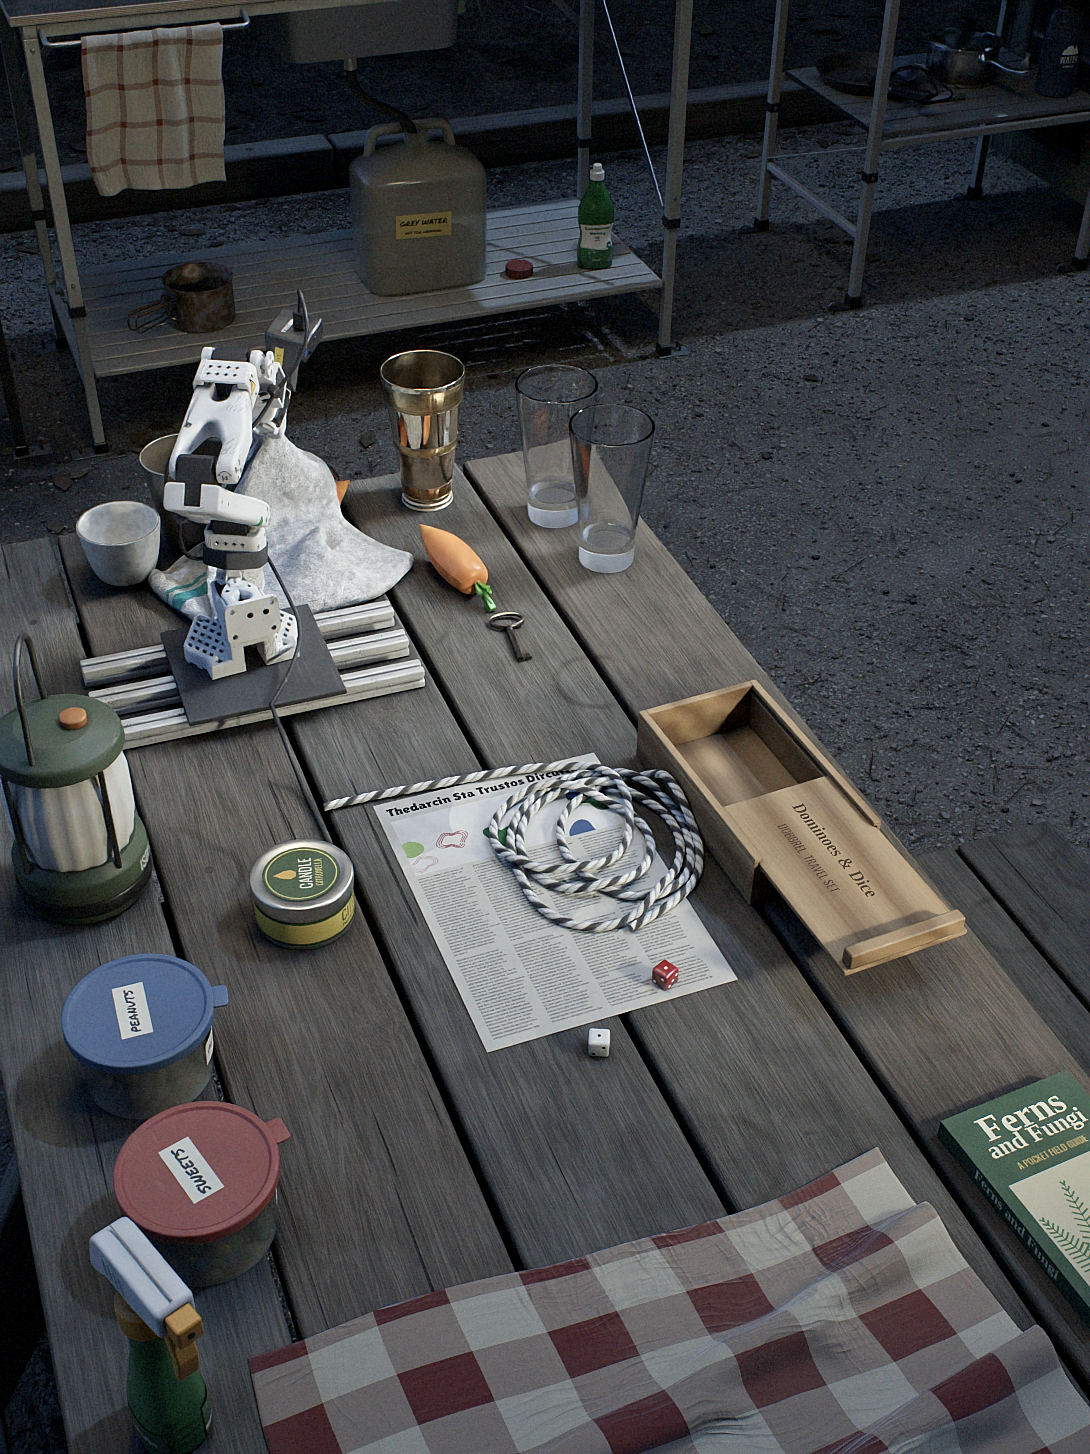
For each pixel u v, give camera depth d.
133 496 3.316
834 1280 1.125
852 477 3.401
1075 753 2.742
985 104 3.911
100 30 2.960
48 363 3.736
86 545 1.715
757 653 2.944
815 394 3.666
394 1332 1.109
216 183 4.388
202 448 1.801
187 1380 1.011
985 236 4.321
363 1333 1.108
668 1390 1.068
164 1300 0.920
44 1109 1.246
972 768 2.713
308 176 4.466
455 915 1.402
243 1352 1.098
